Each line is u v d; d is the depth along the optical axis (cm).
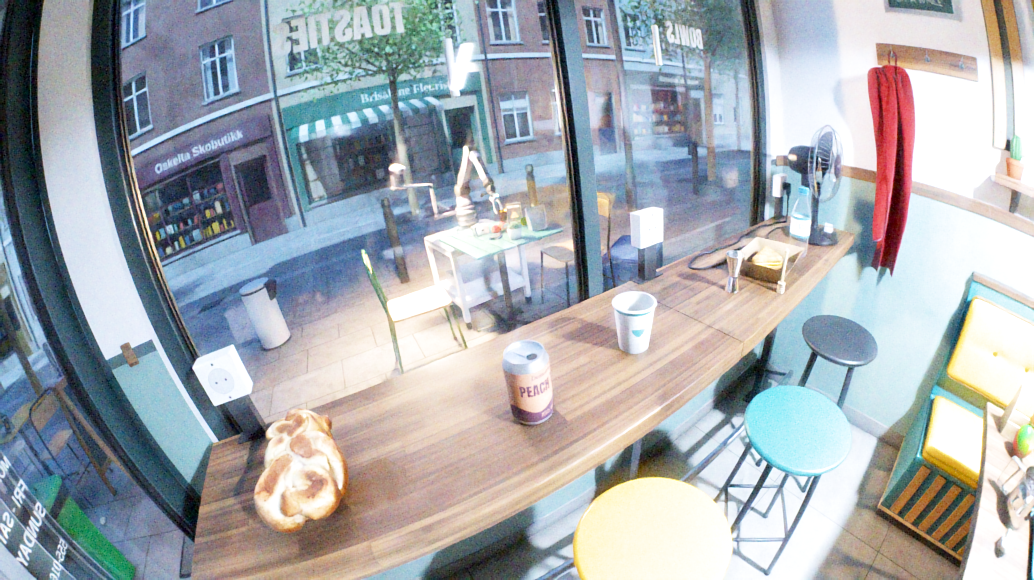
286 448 41.9
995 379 47.4
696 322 69.2
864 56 76.9
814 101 106.0
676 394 52.4
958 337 66.0
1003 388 43.3
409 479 44.6
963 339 62.7
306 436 44.0
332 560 32.5
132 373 42.8
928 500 55.9
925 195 74.6
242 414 50.3
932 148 66.0
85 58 20.9
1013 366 39.8
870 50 73.3
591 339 70.1
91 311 35.3
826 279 128.1
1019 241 37.9
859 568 65.6
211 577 26.2
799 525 93.5
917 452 64.2
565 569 85.4
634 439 49.9
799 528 92.5
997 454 25.0
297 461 40.2
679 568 49.1
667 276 90.2
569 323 76.7
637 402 52.6
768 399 80.5
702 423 155.8
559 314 80.8
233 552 30.8
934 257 76.9
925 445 62.1
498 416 54.5
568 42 70.5
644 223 82.1
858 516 83.9
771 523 99.4
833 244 92.5
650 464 141.7
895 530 68.9
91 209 31.7
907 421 94.7
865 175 97.0
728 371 158.0
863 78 81.8
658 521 59.4
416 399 60.4
